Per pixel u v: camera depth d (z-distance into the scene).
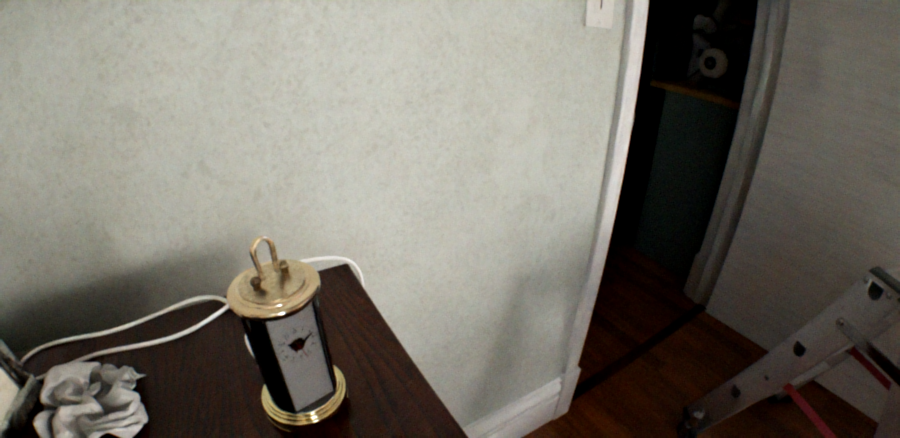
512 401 1.034
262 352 0.206
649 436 1.112
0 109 0.272
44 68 0.288
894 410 0.475
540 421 1.152
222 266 0.493
